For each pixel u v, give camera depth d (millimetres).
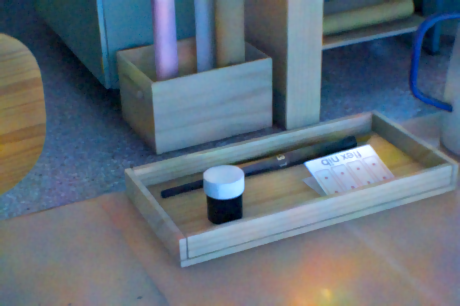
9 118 940
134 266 579
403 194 633
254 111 2472
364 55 3003
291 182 665
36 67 924
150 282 562
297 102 2469
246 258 587
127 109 2552
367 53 3019
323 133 716
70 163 2377
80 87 2862
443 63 2904
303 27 2360
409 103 2629
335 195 609
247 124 2482
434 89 2714
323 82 2805
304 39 2379
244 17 2603
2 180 967
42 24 3470
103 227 625
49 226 629
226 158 687
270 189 657
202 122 2412
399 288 549
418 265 571
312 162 657
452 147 703
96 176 2303
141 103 2409
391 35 2879
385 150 705
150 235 618
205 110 2398
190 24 2636
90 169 2340
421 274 562
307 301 542
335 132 721
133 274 570
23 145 955
